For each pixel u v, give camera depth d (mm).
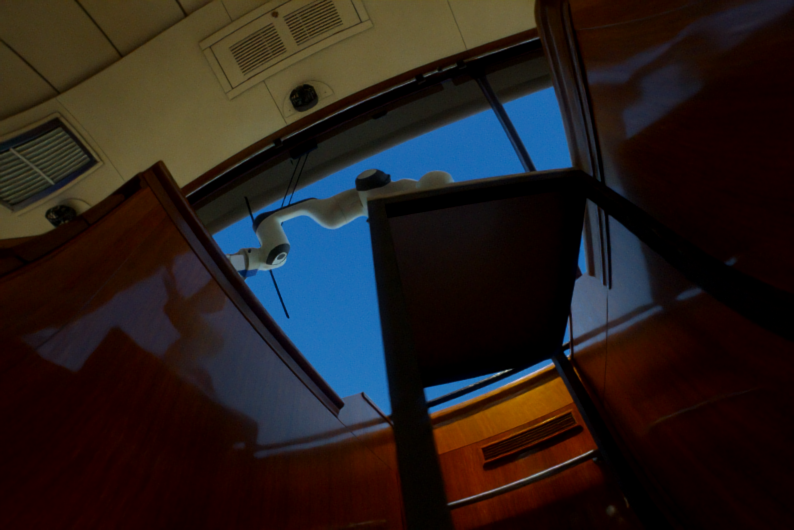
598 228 651
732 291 278
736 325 358
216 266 633
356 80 1403
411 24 1303
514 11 1285
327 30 1271
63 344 295
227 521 389
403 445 218
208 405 471
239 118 1401
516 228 617
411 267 639
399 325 317
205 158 1461
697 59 286
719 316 378
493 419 1179
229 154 1474
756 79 255
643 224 394
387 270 392
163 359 423
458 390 1304
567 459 932
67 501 258
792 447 369
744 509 494
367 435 1010
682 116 323
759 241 297
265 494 487
